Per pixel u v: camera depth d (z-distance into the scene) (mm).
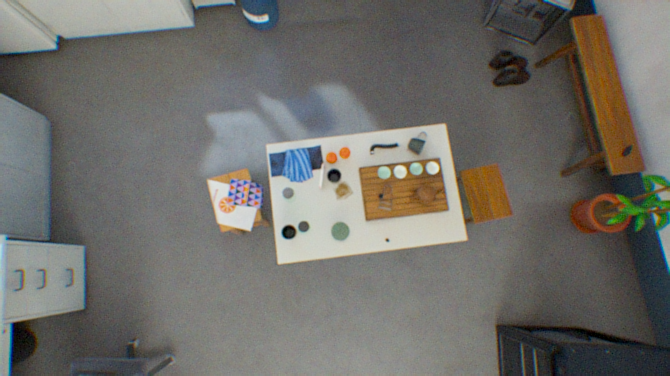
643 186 2564
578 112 2938
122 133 2861
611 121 2469
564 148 2883
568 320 2654
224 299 2649
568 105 2948
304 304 2650
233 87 2941
